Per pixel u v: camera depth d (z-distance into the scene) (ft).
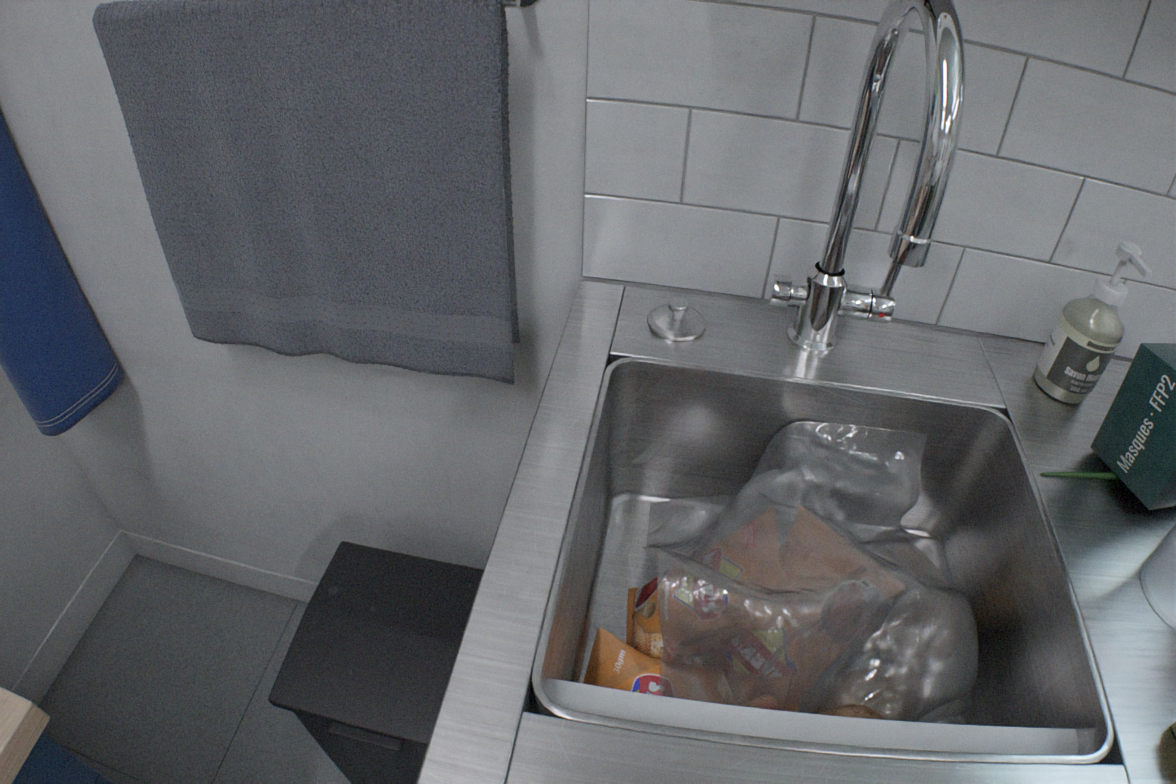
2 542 3.438
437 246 2.204
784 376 2.074
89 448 3.894
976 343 2.247
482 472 3.273
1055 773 1.138
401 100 1.889
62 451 3.919
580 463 1.777
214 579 4.620
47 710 3.679
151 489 4.043
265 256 2.327
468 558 3.792
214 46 1.836
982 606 1.892
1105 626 1.391
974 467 2.099
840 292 2.029
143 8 1.785
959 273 2.161
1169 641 1.346
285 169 2.115
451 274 2.280
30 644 3.662
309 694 2.614
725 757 1.205
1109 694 1.258
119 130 2.330
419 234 2.183
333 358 2.948
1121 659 1.321
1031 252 2.053
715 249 2.284
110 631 4.194
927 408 2.027
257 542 4.174
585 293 2.371
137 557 4.694
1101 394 2.060
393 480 3.443
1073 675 1.370
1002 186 1.935
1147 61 1.577
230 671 4.089
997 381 2.092
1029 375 2.122
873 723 1.355
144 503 4.190
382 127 1.959
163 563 4.679
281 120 1.990
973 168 1.921
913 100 1.831
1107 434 1.767
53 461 3.843
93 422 3.686
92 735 3.610
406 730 2.538
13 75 2.208
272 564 4.330
